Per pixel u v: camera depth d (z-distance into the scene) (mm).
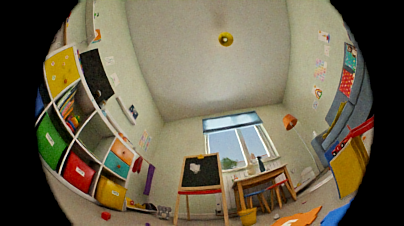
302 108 1668
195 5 1054
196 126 2460
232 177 1318
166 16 1150
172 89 2213
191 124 2548
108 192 376
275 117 2175
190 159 1360
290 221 153
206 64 1896
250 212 454
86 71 441
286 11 809
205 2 1014
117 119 1125
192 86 2203
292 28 1035
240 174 1326
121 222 205
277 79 2086
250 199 699
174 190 1334
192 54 1744
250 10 1064
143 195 1188
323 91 908
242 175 1305
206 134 2352
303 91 1530
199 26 1372
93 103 488
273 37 1399
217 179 1004
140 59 1654
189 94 2329
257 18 1168
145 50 1550
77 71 251
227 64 1904
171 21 1243
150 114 2126
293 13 685
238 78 2112
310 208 136
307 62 1124
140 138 1627
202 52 1729
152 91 2192
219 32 1461
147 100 2057
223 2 1004
